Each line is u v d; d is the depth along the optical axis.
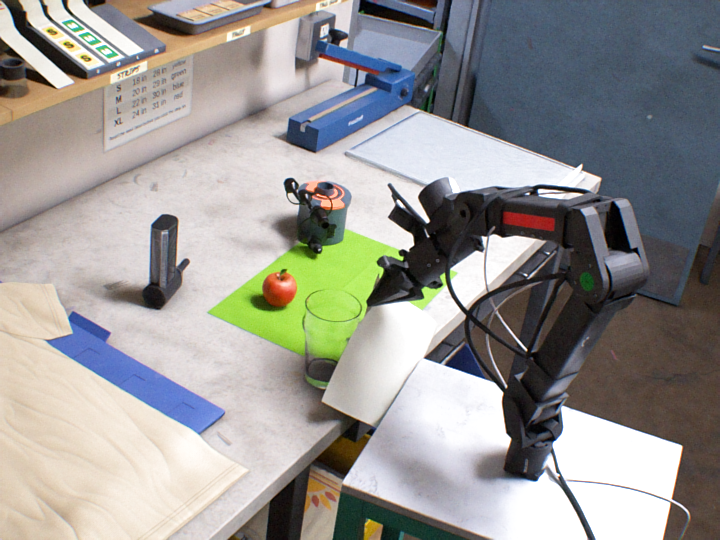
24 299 1.691
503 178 2.359
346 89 2.732
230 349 1.688
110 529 1.285
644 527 1.397
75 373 1.554
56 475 1.358
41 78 1.543
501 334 3.456
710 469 2.976
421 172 2.326
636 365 3.402
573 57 3.503
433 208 1.510
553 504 1.418
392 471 1.436
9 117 1.434
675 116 3.454
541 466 1.452
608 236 1.277
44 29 1.596
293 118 2.368
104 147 2.079
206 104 2.337
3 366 1.538
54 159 1.961
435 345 1.835
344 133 2.449
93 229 1.949
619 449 1.541
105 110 2.037
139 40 1.677
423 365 1.663
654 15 3.329
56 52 1.575
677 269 3.695
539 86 3.597
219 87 2.355
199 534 1.328
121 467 1.390
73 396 1.505
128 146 2.148
